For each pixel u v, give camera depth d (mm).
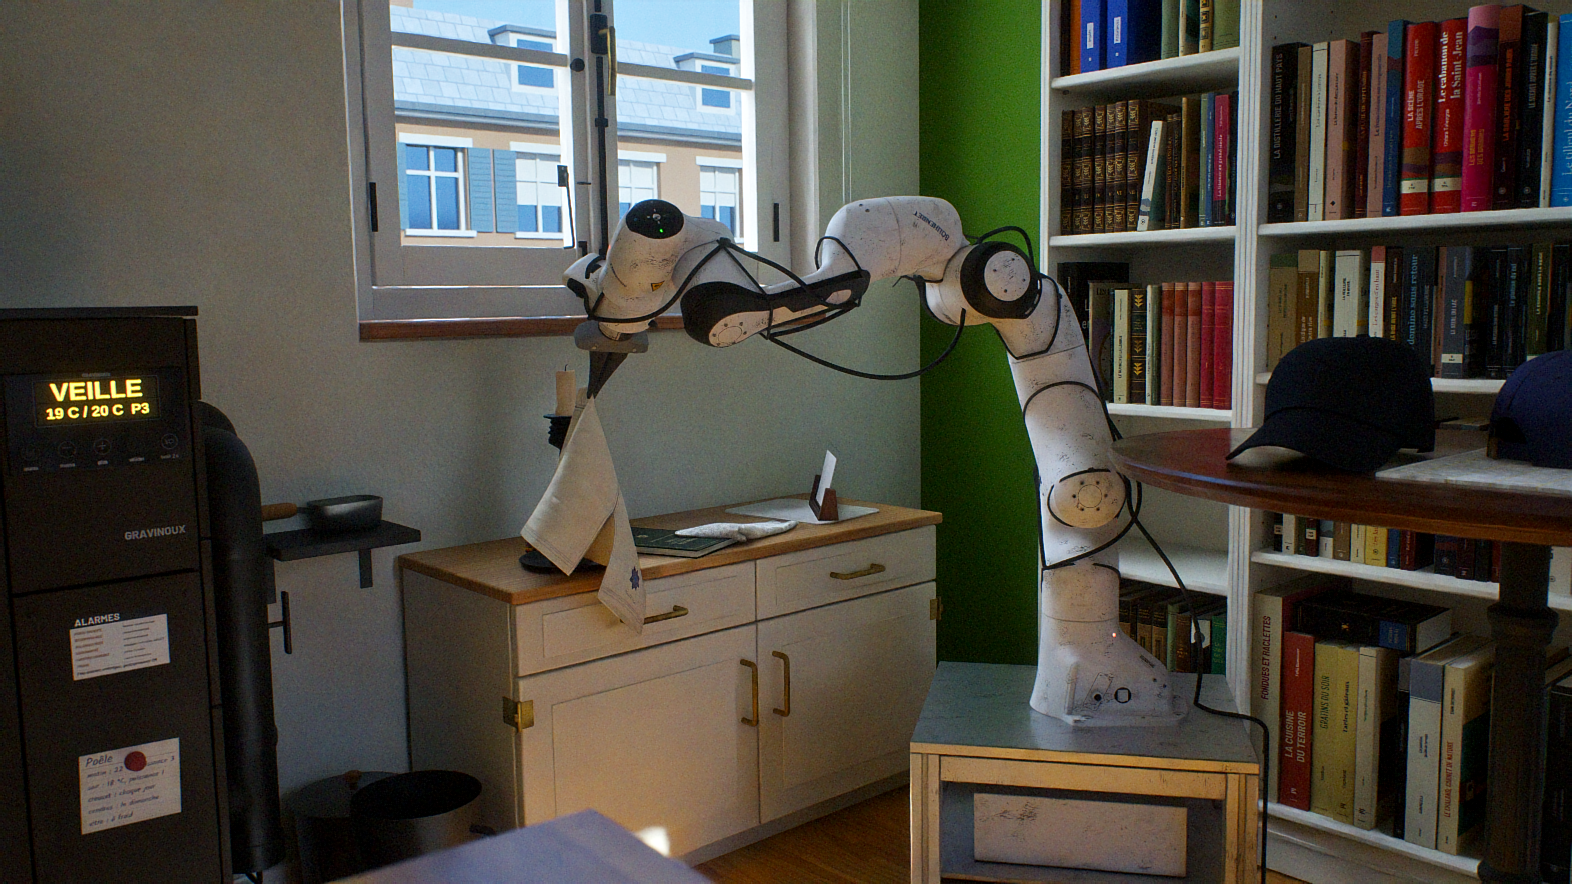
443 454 2129
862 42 2709
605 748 1915
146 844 1472
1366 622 1928
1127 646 1808
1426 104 1793
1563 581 1714
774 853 2164
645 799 1973
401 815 1881
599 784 1913
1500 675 1370
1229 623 2061
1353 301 1904
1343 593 2071
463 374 2143
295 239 1940
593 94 2336
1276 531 2025
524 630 1811
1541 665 1356
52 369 1373
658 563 1964
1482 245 1977
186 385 1465
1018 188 2651
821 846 2189
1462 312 1783
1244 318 2000
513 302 2286
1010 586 2757
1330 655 1963
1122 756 1661
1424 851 1864
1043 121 2253
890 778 2431
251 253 1898
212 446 1710
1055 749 1683
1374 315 1883
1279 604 2010
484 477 2183
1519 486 1181
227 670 1714
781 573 2130
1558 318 1701
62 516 1390
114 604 1431
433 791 1894
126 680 1445
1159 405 2168
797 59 2659
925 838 1740
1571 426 1275
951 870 1759
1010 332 1780
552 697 1850
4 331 1341
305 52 1930
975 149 2729
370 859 1735
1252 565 2036
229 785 1726
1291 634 2004
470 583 1878
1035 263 2635
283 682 1976
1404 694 1882
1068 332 1764
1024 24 2605
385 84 2087
